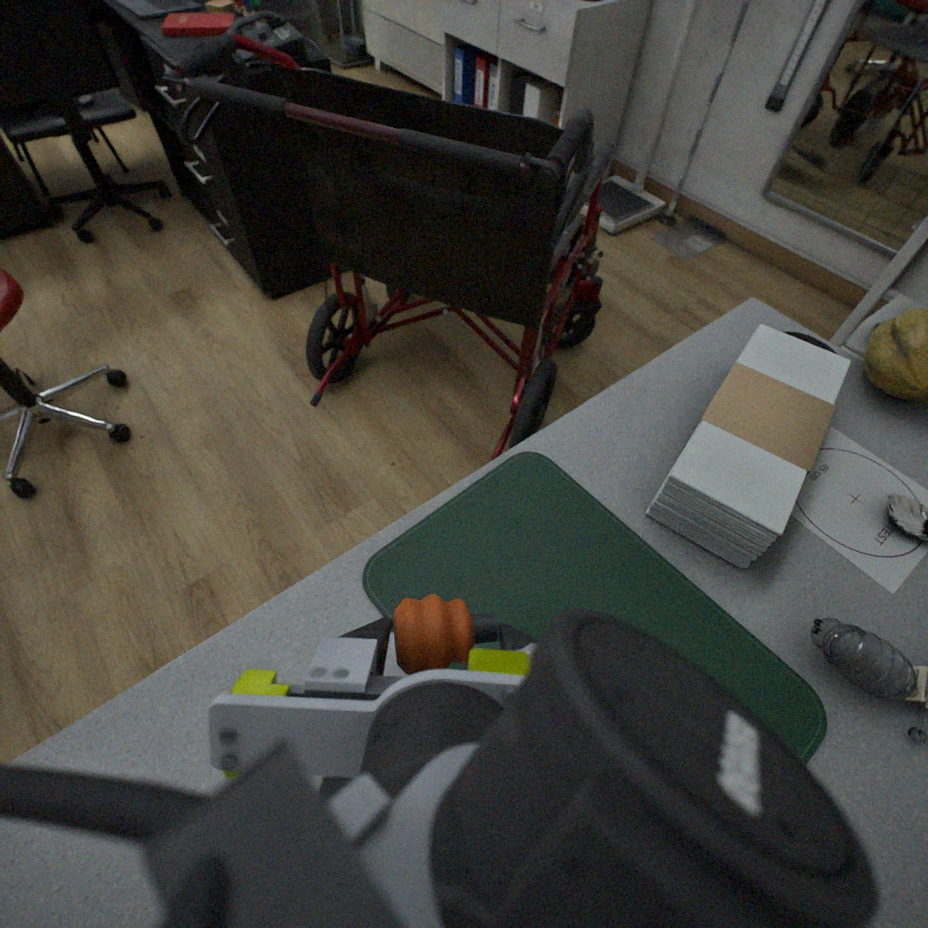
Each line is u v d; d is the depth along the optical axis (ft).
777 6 6.093
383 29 10.746
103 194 7.394
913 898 0.994
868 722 1.179
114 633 4.110
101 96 6.678
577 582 1.352
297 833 0.202
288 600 1.308
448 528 1.436
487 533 1.430
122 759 1.092
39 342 6.070
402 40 10.461
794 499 1.294
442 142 2.515
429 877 0.283
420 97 3.223
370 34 11.165
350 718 0.583
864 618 1.326
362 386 5.810
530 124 3.092
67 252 7.155
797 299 7.033
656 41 7.348
